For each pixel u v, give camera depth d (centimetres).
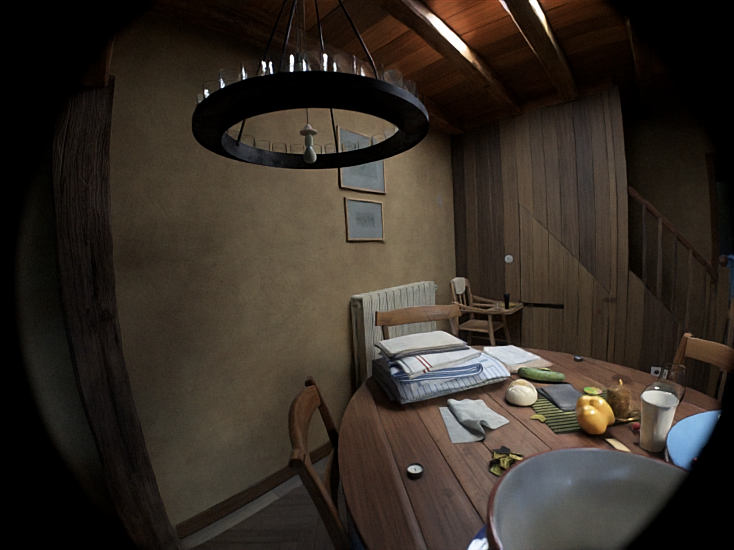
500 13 150.4
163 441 124.9
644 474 42.7
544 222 261.6
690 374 200.9
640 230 286.3
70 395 99.2
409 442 83.9
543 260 265.8
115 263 112.1
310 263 183.8
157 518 114.5
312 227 184.3
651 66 174.4
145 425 119.8
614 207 226.1
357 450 81.6
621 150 217.3
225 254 146.2
